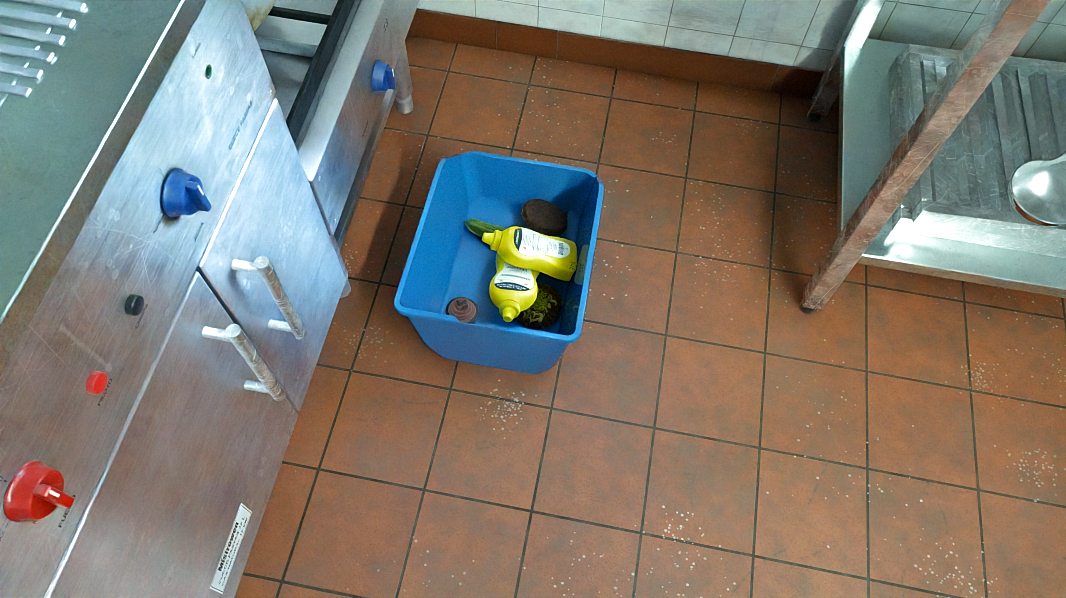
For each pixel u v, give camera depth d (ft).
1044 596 4.626
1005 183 4.755
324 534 4.701
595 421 5.061
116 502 2.786
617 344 5.316
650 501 4.830
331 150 4.240
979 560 4.711
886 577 4.654
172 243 2.841
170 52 2.590
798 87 6.274
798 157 6.082
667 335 5.355
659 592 4.587
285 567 4.611
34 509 2.244
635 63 6.376
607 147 6.091
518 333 4.578
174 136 2.734
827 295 5.178
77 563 2.624
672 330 5.373
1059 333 5.423
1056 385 5.244
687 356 5.285
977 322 5.449
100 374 2.513
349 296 5.444
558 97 6.315
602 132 6.159
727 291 5.523
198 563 3.529
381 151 6.029
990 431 5.086
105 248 2.467
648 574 4.632
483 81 6.378
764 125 6.223
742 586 4.612
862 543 4.741
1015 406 5.169
